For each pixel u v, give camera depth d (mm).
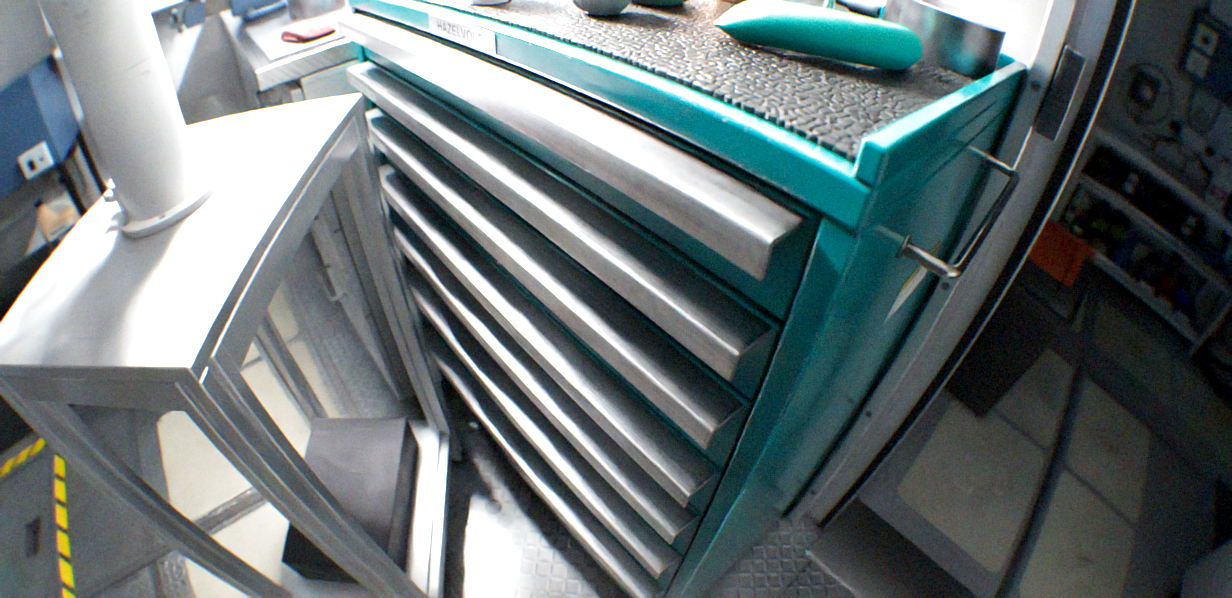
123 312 301
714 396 357
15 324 283
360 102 591
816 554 1003
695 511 486
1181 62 1154
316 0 824
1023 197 480
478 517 1069
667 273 330
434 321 844
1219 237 1311
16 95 890
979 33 334
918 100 288
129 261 347
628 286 336
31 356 259
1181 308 1475
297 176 439
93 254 356
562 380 502
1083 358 1405
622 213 372
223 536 955
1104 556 876
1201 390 1243
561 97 344
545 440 687
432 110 520
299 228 445
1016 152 433
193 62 1698
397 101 544
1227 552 565
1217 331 1427
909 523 1041
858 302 295
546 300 446
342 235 859
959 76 358
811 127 234
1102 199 1726
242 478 1074
